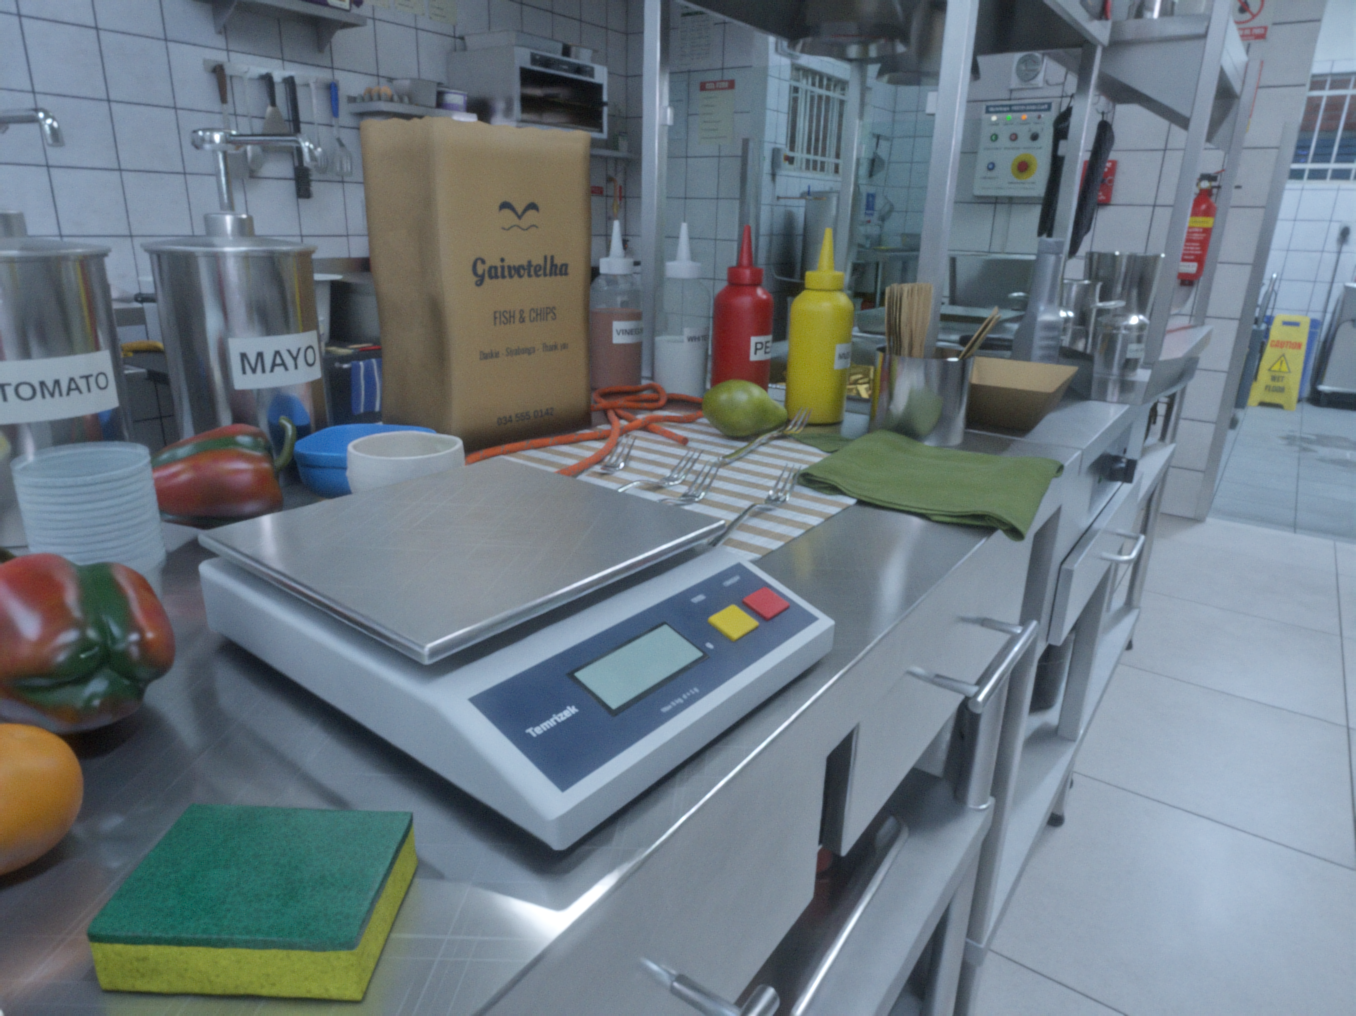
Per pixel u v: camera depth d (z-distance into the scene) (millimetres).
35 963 265
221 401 679
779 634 433
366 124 793
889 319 917
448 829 329
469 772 330
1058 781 1509
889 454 822
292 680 414
